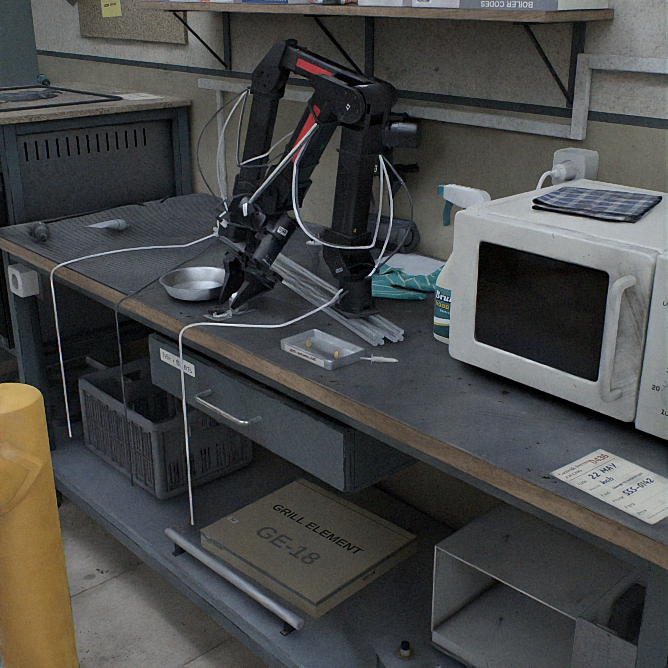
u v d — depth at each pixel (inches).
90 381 98.79
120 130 101.18
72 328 103.72
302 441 59.32
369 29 80.33
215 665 81.80
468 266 54.14
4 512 35.68
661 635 42.27
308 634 72.05
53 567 37.71
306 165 63.76
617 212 51.15
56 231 89.53
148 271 76.94
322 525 83.40
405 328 64.20
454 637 69.36
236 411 64.50
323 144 63.14
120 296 72.34
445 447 48.61
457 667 68.55
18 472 35.09
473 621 71.09
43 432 36.10
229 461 95.15
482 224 52.55
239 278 68.16
